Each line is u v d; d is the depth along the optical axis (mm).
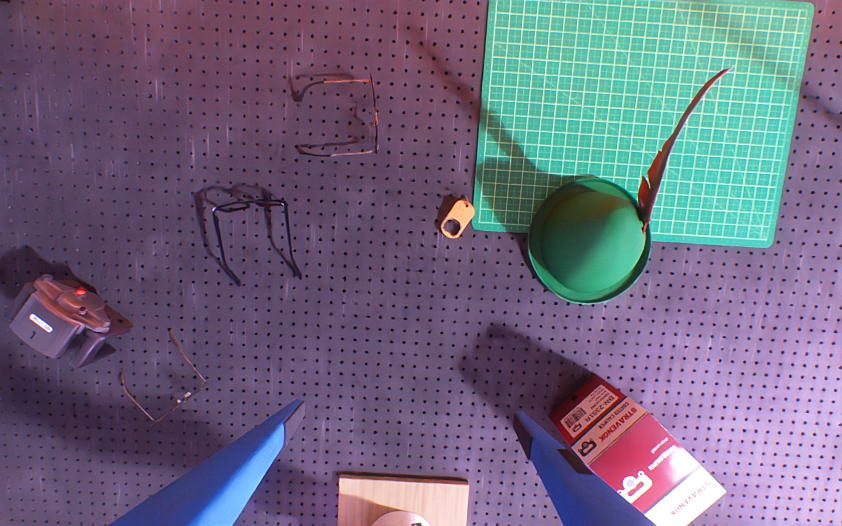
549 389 642
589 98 580
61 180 596
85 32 568
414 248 611
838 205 604
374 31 569
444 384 641
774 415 650
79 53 572
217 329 627
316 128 587
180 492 87
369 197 601
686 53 572
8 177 595
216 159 592
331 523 673
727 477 664
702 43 570
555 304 626
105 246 609
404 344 632
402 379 639
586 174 595
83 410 645
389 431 651
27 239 607
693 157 592
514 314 626
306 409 646
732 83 578
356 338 630
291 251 575
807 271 618
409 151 592
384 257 613
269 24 568
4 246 609
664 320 628
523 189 597
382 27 569
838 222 608
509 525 677
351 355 634
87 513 669
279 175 596
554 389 642
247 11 565
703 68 575
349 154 564
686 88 579
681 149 590
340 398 643
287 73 576
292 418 135
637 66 574
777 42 570
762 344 633
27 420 647
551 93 579
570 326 628
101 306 583
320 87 579
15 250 610
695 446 656
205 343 631
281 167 594
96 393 641
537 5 563
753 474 664
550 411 647
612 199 494
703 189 598
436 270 616
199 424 649
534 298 622
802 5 564
